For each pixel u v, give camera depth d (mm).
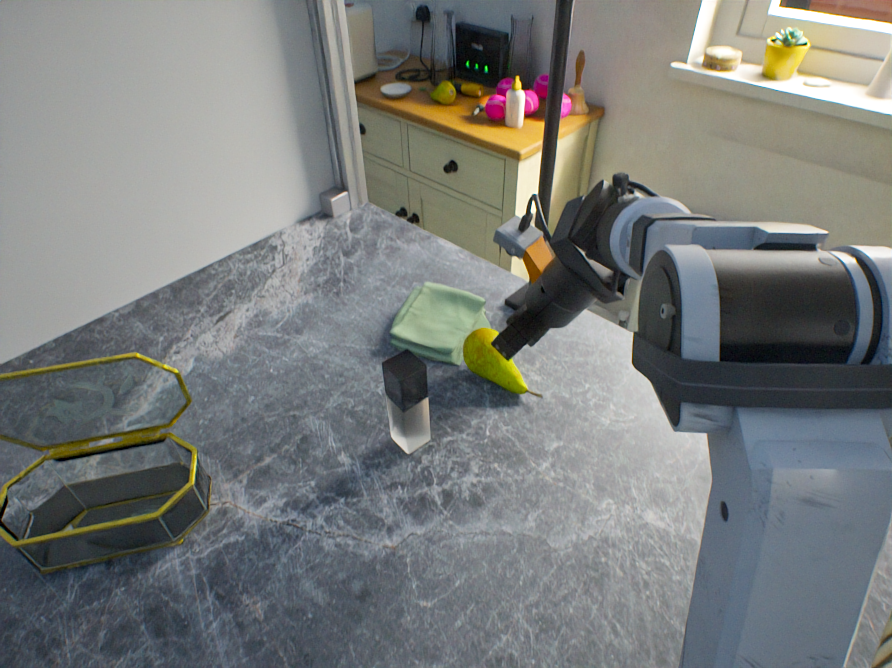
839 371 210
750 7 1410
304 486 617
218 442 663
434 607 520
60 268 767
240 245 957
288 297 862
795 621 220
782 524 206
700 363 217
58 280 772
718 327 222
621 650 490
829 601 216
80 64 681
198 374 745
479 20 1813
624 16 1499
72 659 493
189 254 896
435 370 742
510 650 492
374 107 1756
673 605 517
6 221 698
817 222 1425
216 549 565
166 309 847
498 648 493
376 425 677
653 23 1458
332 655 492
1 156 666
